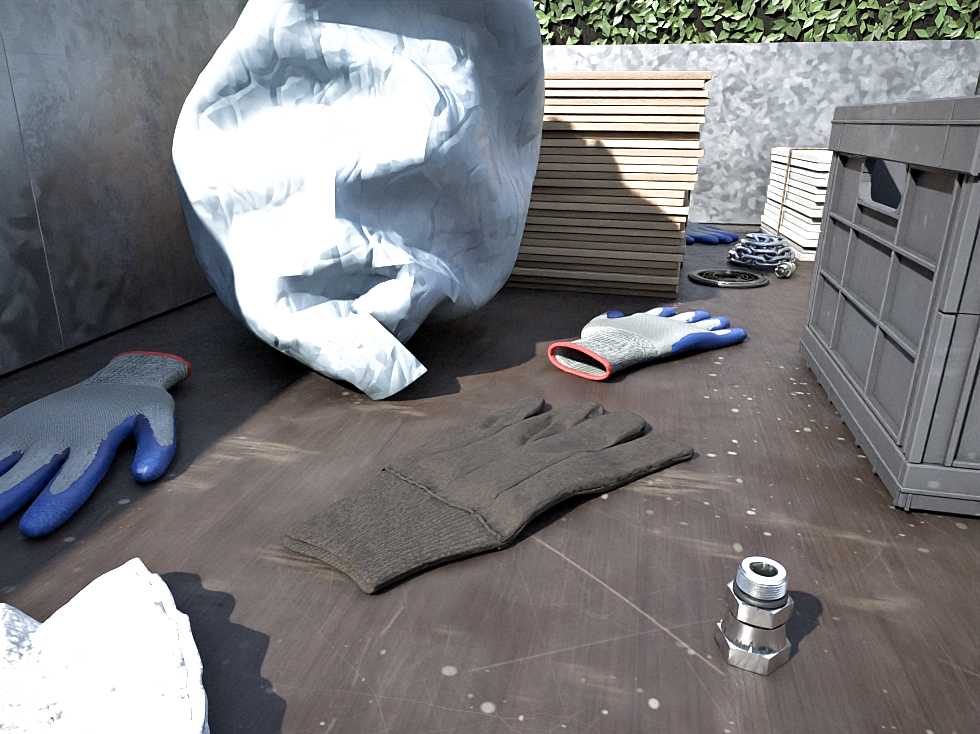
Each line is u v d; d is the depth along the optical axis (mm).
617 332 650
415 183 547
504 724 259
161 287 773
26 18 583
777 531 382
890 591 335
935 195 399
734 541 373
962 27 2297
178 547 363
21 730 235
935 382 373
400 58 532
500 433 473
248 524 383
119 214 702
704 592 332
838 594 332
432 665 286
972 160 336
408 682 278
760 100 1417
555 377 606
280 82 537
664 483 431
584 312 812
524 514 371
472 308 641
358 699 269
